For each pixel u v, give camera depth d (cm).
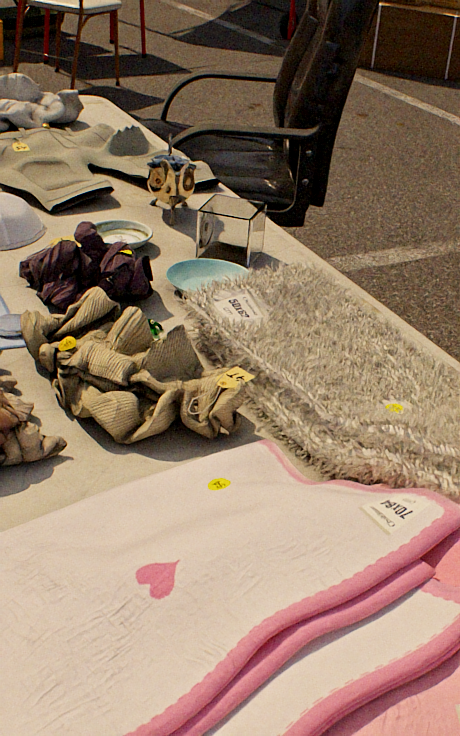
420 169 437.7
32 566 74.4
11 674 65.0
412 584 70.5
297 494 79.0
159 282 131.1
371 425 93.0
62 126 187.0
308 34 247.9
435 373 107.7
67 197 148.9
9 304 120.6
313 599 68.2
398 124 500.4
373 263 336.9
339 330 114.5
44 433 97.8
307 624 66.6
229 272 133.8
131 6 716.4
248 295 116.8
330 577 70.5
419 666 63.1
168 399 97.3
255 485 83.7
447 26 595.3
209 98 502.1
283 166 256.7
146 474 94.1
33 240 137.8
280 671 64.5
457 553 73.5
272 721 60.6
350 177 415.2
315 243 346.1
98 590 70.3
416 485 87.8
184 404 97.8
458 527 75.2
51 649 66.1
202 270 133.7
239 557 71.5
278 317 115.9
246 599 68.8
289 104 251.2
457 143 483.7
